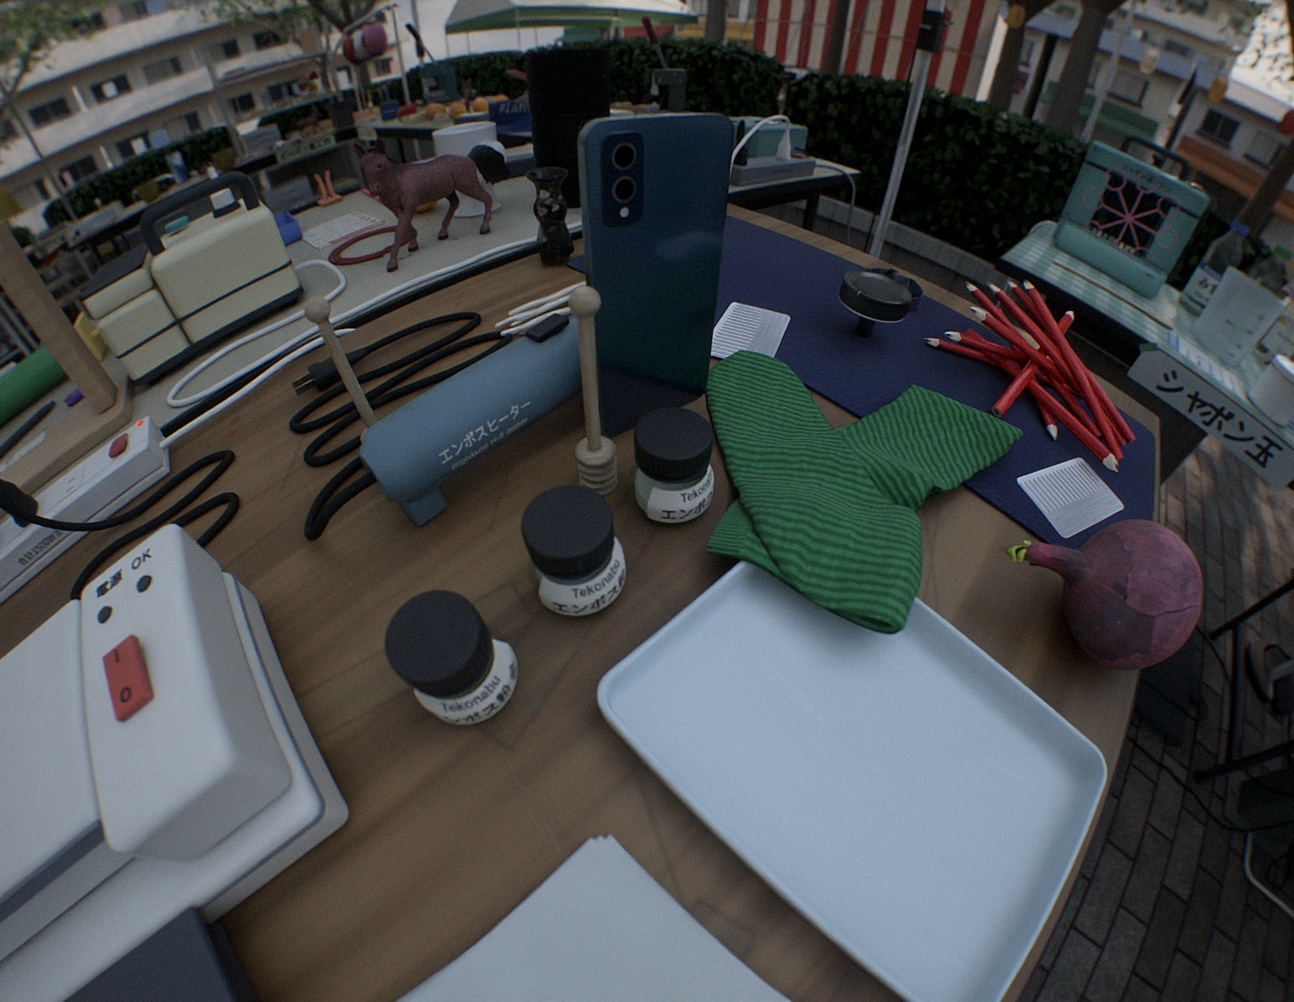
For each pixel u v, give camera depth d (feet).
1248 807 1.881
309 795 0.401
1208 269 1.772
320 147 5.424
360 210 2.005
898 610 0.581
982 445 0.853
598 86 1.417
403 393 0.974
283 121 8.623
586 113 1.470
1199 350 1.581
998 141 3.242
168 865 0.307
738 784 0.529
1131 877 1.884
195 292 1.013
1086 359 3.656
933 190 3.998
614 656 0.641
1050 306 1.886
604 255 0.628
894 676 0.617
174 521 0.714
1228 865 1.750
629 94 5.740
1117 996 1.430
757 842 0.484
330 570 0.698
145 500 0.743
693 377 0.932
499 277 1.363
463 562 0.724
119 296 0.837
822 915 0.423
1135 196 1.808
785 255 1.516
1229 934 1.454
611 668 0.630
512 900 0.436
